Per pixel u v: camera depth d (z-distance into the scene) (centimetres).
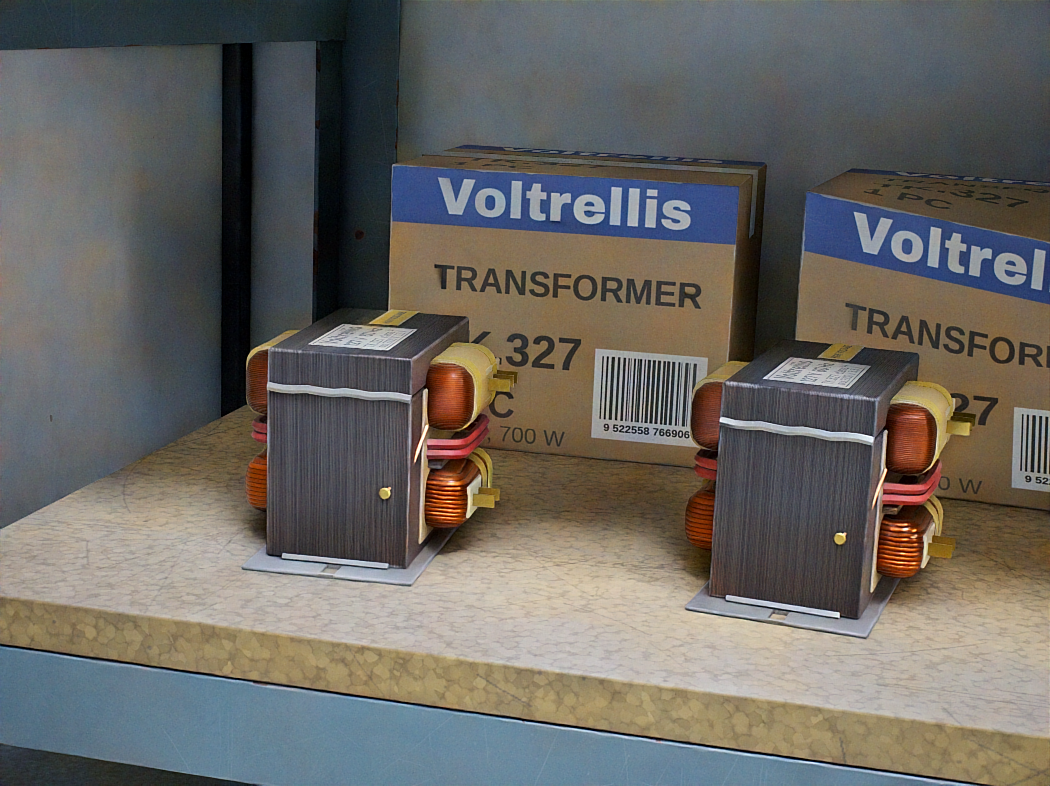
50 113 82.8
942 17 92.8
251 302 106.2
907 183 81.7
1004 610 62.9
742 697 54.1
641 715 55.1
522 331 81.0
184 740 59.5
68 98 84.3
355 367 62.9
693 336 79.3
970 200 78.2
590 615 60.7
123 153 90.2
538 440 81.9
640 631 59.3
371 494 63.8
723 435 61.2
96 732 60.3
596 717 55.5
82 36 69.7
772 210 97.1
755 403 60.6
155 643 59.0
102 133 87.9
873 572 61.8
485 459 68.8
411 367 62.5
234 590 61.7
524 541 68.7
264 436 66.5
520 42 98.8
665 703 54.8
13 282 81.1
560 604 61.7
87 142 86.5
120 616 59.2
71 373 87.1
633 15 96.9
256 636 58.0
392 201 81.1
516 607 61.2
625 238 79.1
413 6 100.0
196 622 58.5
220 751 59.2
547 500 74.5
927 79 93.6
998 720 53.0
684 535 70.3
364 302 101.0
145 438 95.7
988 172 93.7
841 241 76.6
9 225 80.3
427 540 66.9
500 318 81.1
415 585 63.0
